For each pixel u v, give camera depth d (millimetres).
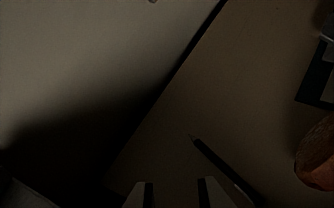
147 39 810
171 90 832
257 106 767
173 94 826
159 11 811
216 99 796
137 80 821
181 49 879
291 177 693
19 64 648
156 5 802
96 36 730
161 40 835
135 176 772
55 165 745
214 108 789
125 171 782
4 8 606
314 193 671
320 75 754
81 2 692
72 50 706
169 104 819
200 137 771
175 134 788
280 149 720
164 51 848
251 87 787
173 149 775
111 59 766
